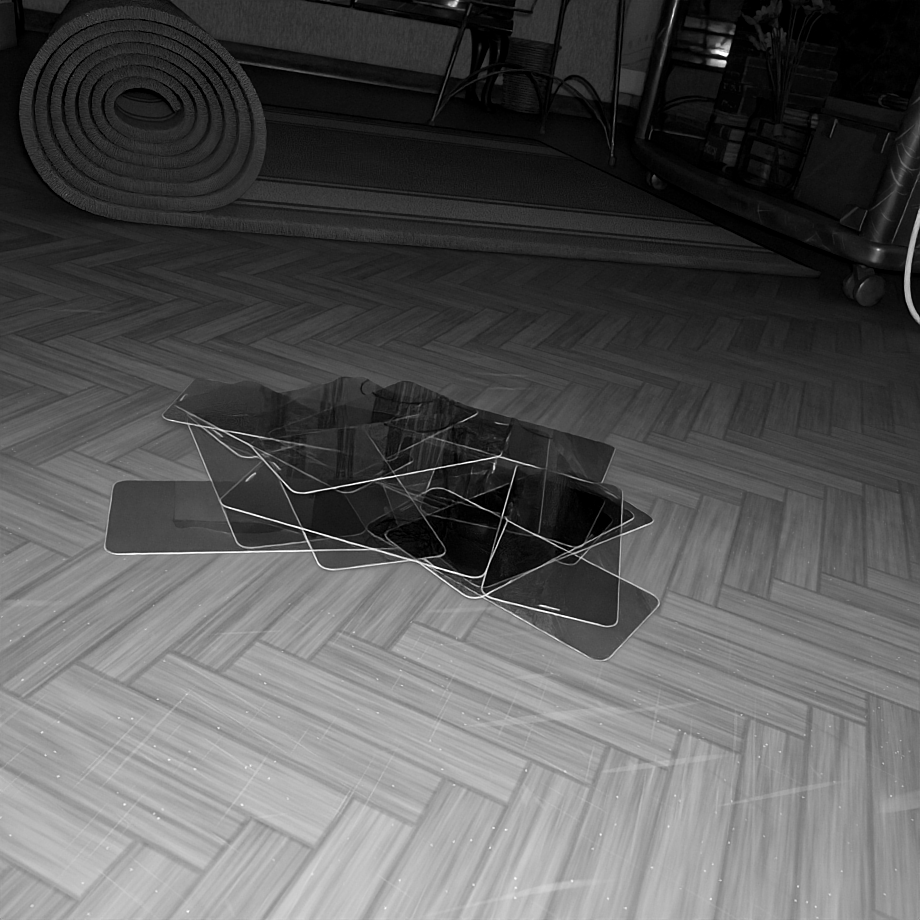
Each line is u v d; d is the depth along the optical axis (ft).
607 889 0.915
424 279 2.847
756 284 3.554
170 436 1.636
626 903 0.904
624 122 9.438
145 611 1.188
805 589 1.511
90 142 2.971
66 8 3.640
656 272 3.461
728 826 1.016
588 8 8.967
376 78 8.912
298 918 0.833
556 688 1.182
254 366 1.992
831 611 1.462
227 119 2.970
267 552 1.355
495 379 2.158
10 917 0.790
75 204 2.800
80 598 1.191
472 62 8.741
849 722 1.216
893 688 1.301
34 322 2.016
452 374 2.142
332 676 1.134
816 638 1.385
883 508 1.852
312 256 2.878
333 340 2.220
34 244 2.526
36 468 1.464
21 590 1.186
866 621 1.452
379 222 3.325
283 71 8.580
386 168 4.409
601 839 0.971
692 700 1.204
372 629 1.231
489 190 4.318
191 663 1.114
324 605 1.261
